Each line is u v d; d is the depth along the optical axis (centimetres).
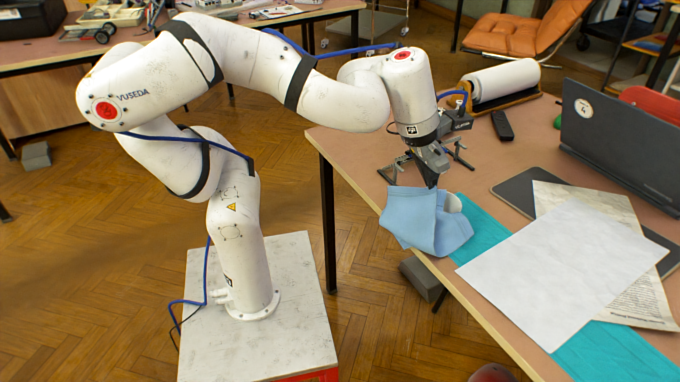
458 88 127.5
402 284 168.4
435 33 400.6
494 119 123.1
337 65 343.1
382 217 90.2
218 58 55.7
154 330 153.4
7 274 174.9
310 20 219.6
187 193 70.9
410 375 139.0
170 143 67.3
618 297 75.5
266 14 212.2
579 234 87.5
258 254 84.4
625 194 98.3
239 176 82.2
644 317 72.3
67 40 180.3
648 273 79.3
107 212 204.6
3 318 158.2
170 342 149.5
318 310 94.7
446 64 341.9
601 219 91.0
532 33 286.9
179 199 211.7
